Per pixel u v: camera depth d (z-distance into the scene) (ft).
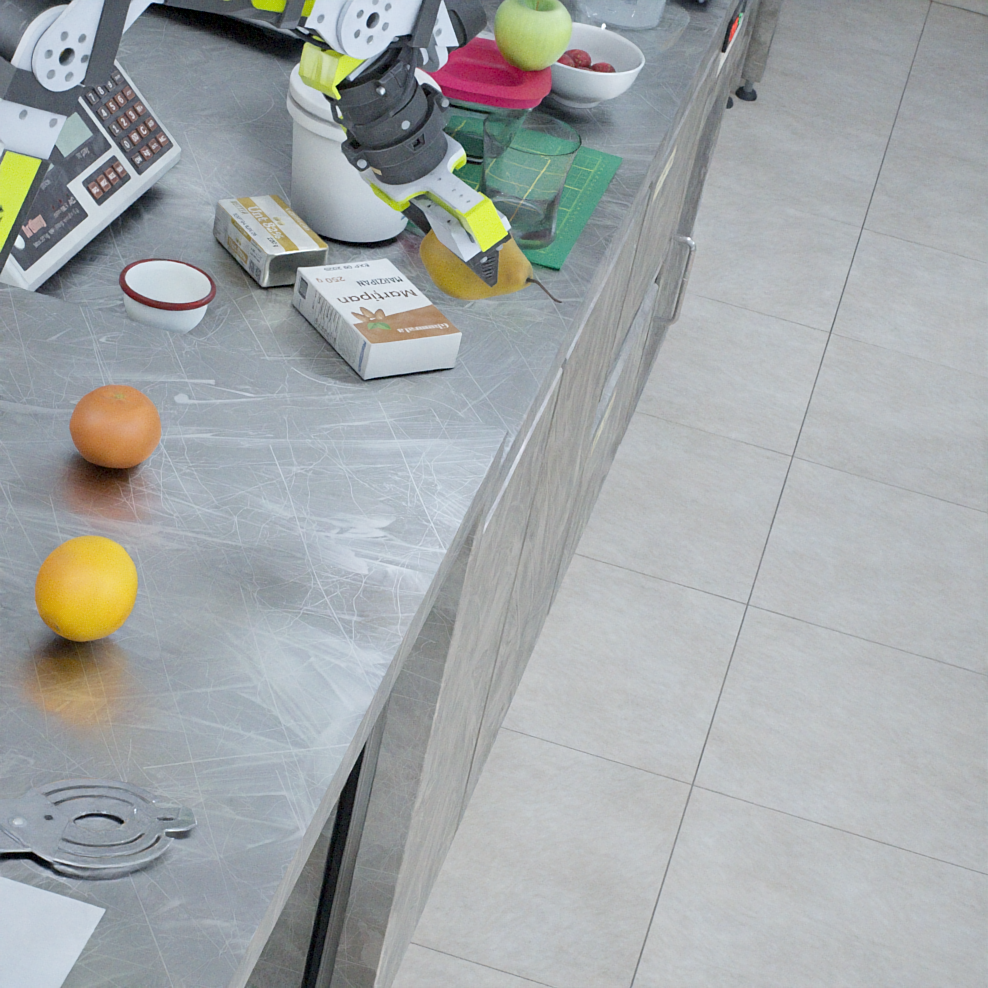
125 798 5.373
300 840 5.384
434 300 7.836
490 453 6.767
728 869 10.336
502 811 10.370
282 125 8.625
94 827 5.299
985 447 13.524
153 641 5.844
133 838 5.262
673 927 9.991
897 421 13.576
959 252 15.395
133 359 6.820
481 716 9.102
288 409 6.759
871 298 14.688
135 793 5.396
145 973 4.986
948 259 15.291
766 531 12.455
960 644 11.966
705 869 10.310
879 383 13.880
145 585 6.012
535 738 10.798
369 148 6.132
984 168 16.475
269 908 5.221
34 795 5.312
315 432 6.692
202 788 5.461
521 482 8.161
